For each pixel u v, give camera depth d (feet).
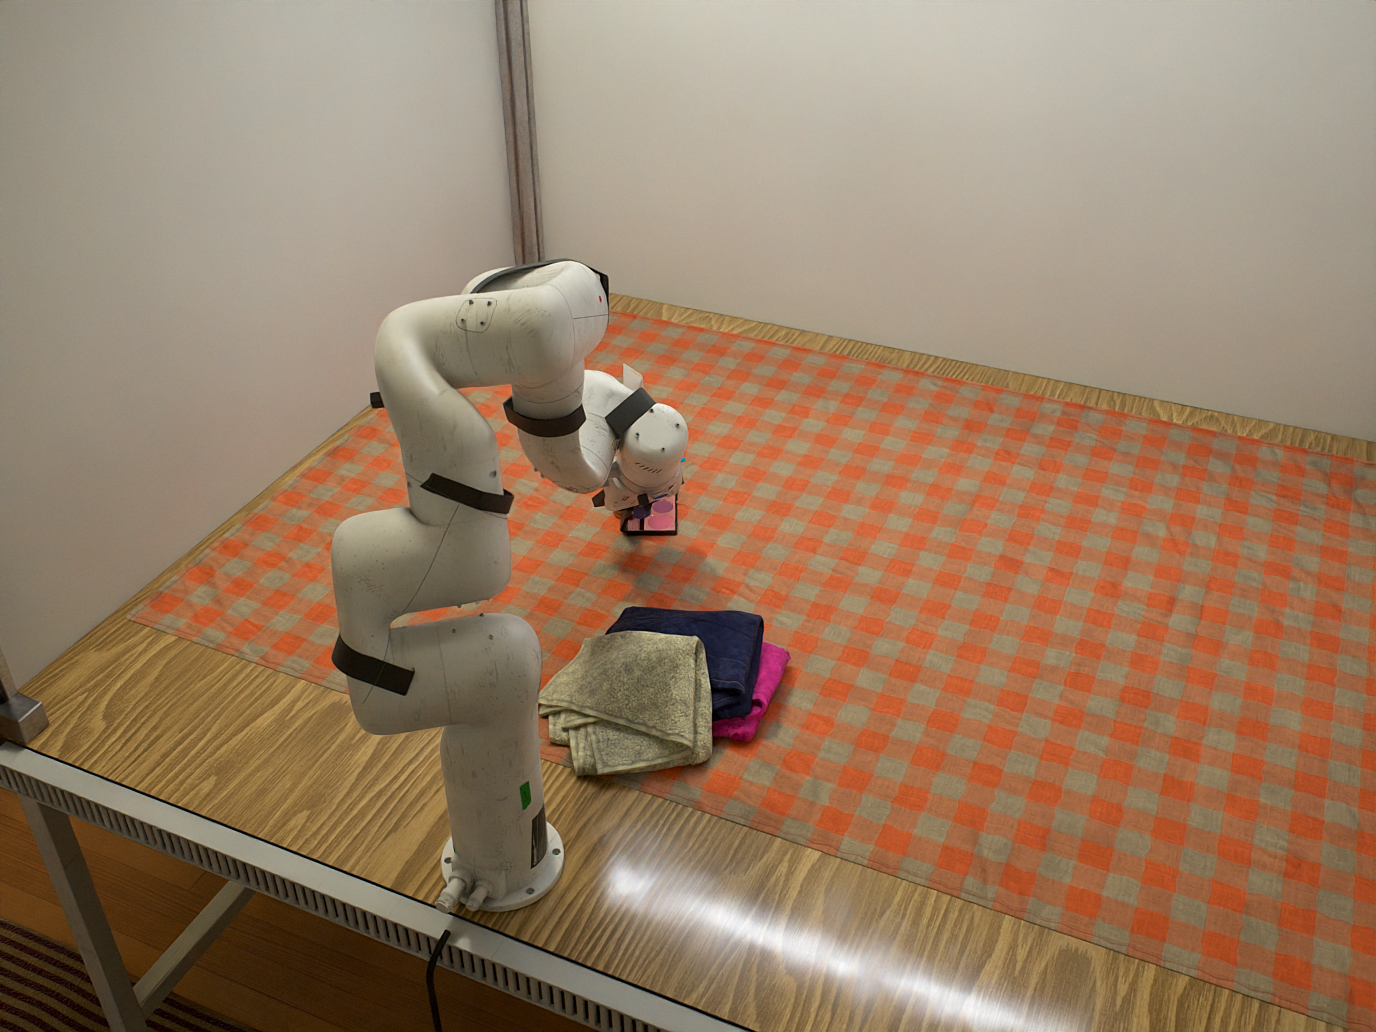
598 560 6.007
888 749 5.039
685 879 4.562
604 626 5.637
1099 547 6.039
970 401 7.085
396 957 7.356
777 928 4.395
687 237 7.759
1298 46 5.953
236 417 6.191
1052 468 6.561
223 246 5.857
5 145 4.742
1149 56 6.228
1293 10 5.888
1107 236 6.743
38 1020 7.039
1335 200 6.216
